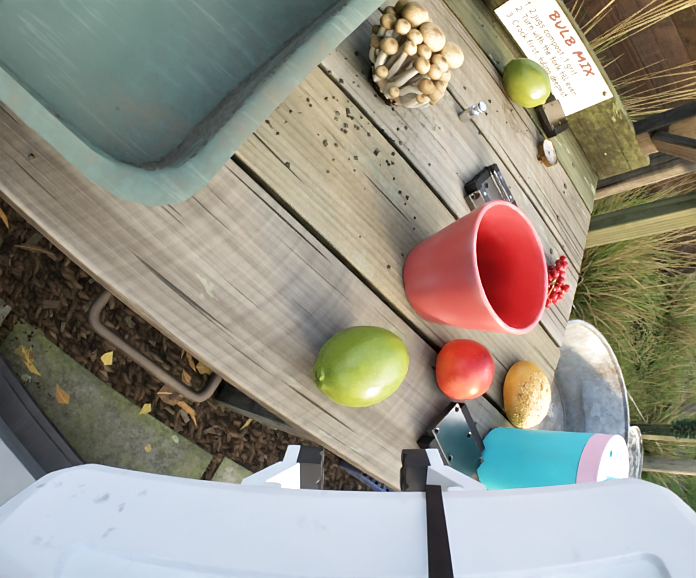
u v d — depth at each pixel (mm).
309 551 90
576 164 650
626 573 79
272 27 331
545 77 498
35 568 68
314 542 94
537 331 508
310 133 346
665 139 547
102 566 78
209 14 297
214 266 286
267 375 298
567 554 86
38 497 90
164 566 82
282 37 336
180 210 276
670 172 685
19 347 806
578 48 540
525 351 487
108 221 246
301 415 309
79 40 237
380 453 346
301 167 337
